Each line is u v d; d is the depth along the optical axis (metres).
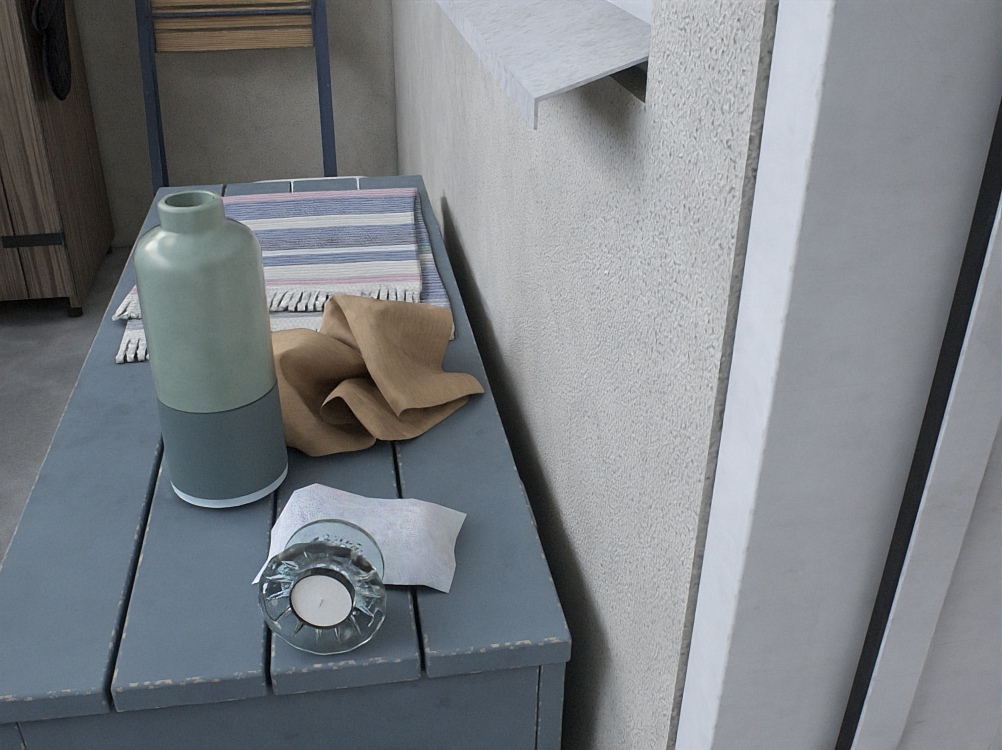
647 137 0.495
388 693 0.635
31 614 0.633
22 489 1.542
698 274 0.439
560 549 0.792
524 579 0.671
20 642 0.610
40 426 1.707
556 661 0.630
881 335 0.377
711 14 0.400
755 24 0.359
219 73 2.295
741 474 0.417
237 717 0.623
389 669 0.608
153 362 0.686
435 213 1.606
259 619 0.633
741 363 0.408
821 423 0.393
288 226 1.231
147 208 2.419
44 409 1.758
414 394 0.834
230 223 0.671
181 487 0.729
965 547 0.443
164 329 0.660
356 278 1.089
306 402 0.838
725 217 0.403
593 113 0.594
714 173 0.411
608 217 0.579
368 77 2.359
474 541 0.707
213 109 2.332
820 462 0.403
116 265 2.347
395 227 1.230
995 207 0.345
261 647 0.611
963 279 0.365
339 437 0.801
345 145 2.430
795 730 0.486
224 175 2.413
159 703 0.590
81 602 0.644
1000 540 0.445
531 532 0.716
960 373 0.377
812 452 0.400
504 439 0.826
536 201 0.784
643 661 0.573
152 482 0.769
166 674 0.590
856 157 0.339
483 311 1.132
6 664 0.593
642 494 0.551
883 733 0.479
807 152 0.336
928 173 0.347
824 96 0.326
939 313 0.377
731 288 0.404
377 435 0.776
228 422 0.696
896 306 0.372
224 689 0.593
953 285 0.372
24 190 1.912
